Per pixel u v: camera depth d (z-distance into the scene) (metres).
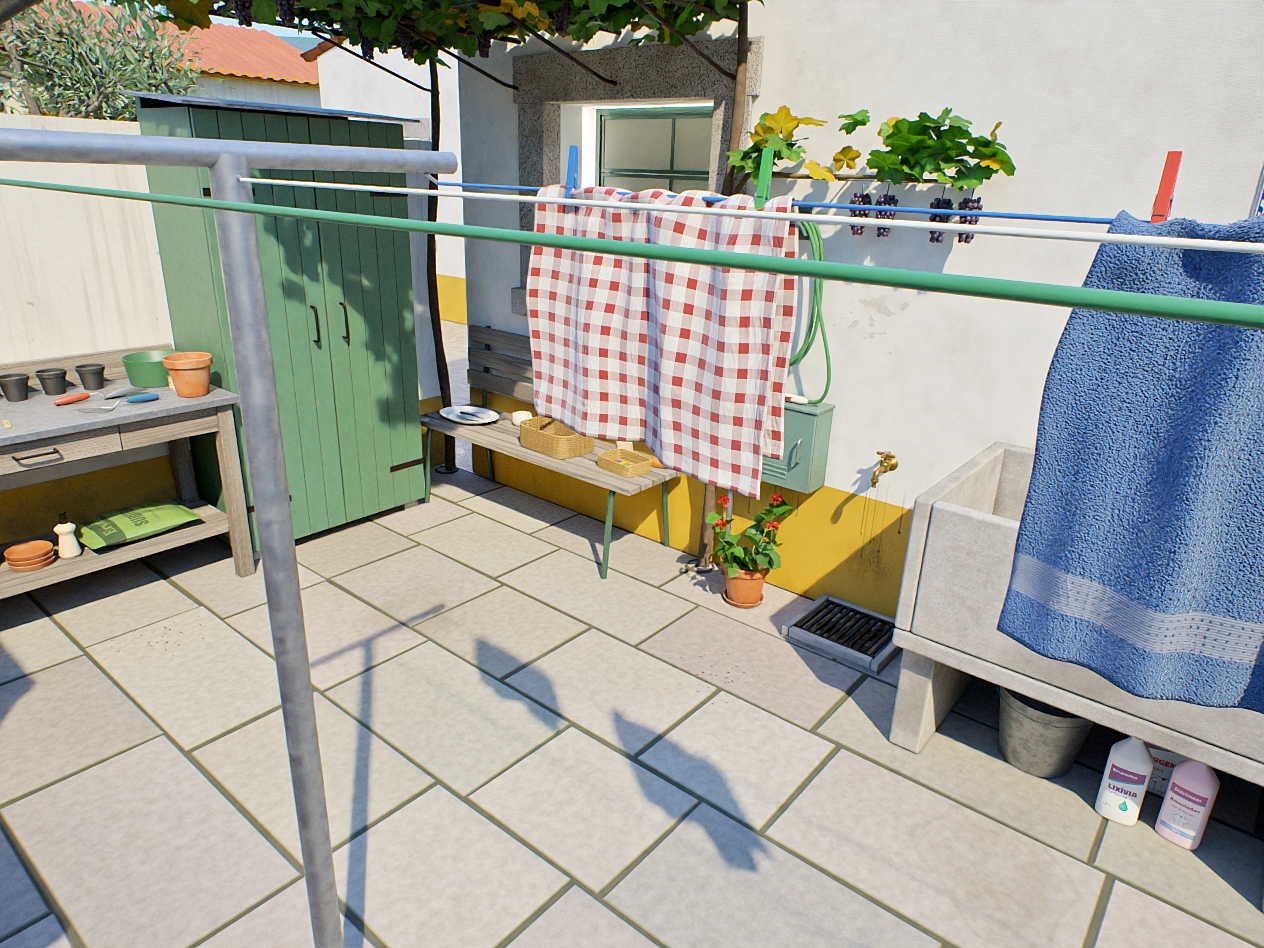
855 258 2.996
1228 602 0.704
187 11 3.047
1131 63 2.335
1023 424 2.764
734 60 3.087
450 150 8.769
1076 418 0.743
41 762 2.386
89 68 9.697
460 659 2.960
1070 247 2.546
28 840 2.114
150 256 3.422
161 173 3.238
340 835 2.166
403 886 2.020
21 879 2.000
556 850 2.144
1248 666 0.713
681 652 3.056
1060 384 0.741
